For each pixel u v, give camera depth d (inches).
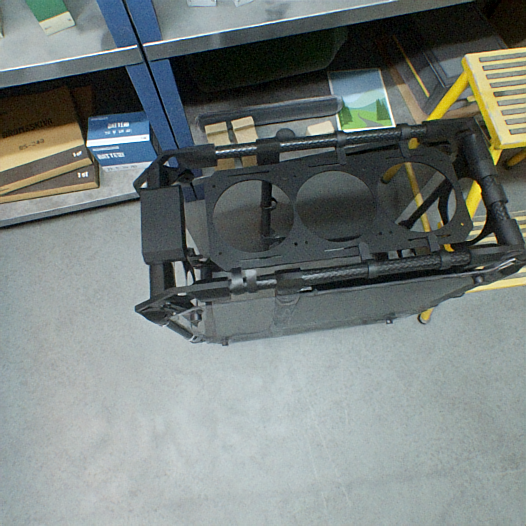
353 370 35.45
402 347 36.13
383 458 32.93
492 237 30.24
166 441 33.48
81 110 38.50
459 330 36.64
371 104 39.92
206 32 22.36
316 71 41.60
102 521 31.45
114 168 36.97
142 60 22.99
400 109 39.80
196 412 34.28
